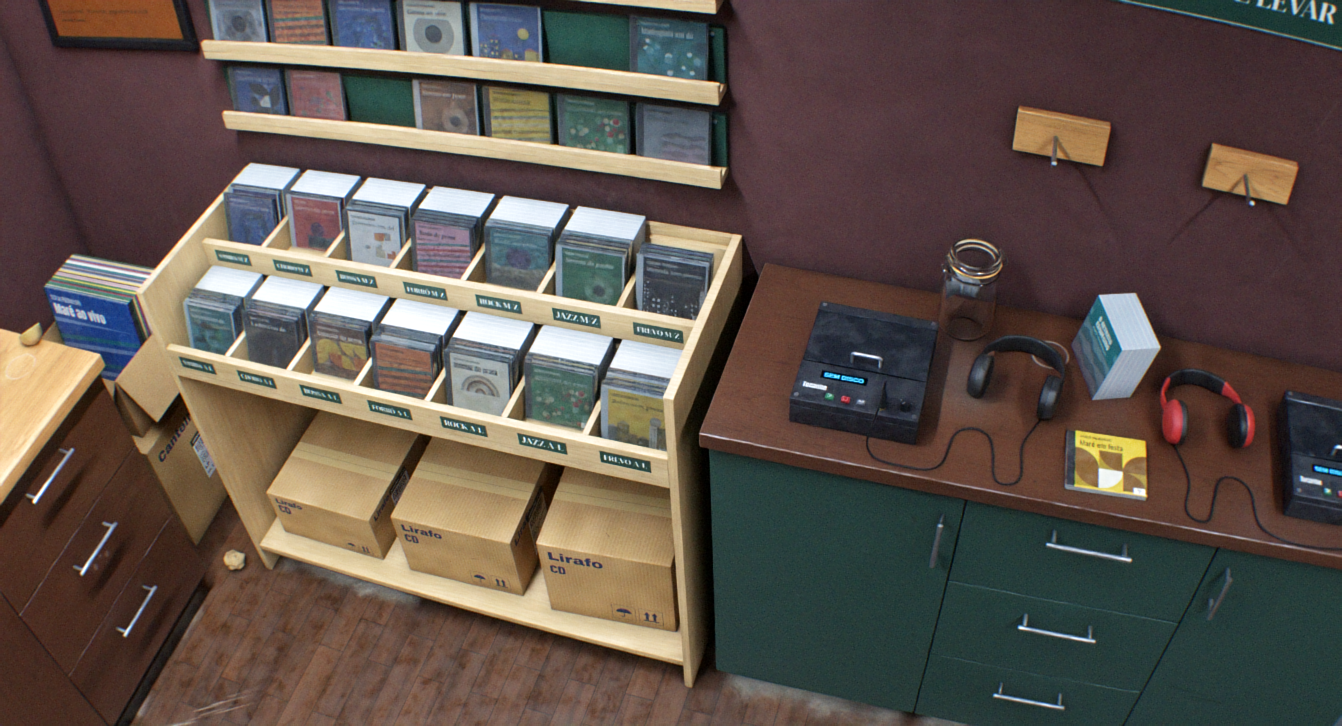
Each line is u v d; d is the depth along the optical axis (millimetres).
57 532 2204
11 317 2694
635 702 2599
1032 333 2095
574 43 2022
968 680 2287
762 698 2590
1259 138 1727
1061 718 2292
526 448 2159
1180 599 1917
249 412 2687
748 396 2017
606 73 1997
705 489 2337
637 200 2254
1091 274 2038
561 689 2630
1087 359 2002
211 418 2535
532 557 2712
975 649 2202
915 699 2396
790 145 2055
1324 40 1562
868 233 2139
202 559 2924
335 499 2711
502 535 2557
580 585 2554
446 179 2366
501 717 2581
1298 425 1823
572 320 2198
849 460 1905
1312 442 1794
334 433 2863
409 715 2589
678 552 2246
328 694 2631
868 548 2076
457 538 2587
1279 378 1982
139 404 2624
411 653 2710
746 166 2118
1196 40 1652
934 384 2016
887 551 2066
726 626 2404
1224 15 1602
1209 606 1881
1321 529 1733
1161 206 1887
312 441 2847
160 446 2739
